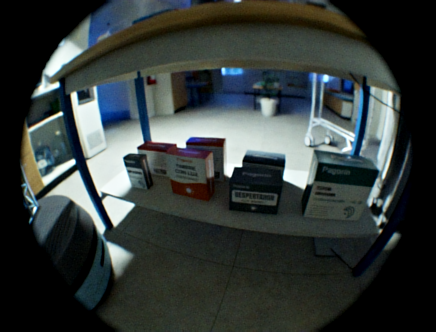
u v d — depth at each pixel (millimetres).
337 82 3897
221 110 3371
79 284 344
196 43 321
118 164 1536
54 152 1263
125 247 742
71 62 364
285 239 774
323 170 504
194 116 3012
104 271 503
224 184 824
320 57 265
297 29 252
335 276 537
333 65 263
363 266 456
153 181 862
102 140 1836
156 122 2824
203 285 593
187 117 2976
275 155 773
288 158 1515
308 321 389
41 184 978
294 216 614
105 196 816
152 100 3212
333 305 414
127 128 2662
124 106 3147
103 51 339
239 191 621
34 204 472
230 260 699
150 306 489
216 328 424
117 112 3263
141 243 775
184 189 738
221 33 298
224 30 293
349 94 3304
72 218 492
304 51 270
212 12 239
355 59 236
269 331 391
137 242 778
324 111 3529
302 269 613
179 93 3305
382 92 1768
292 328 380
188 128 2392
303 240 752
